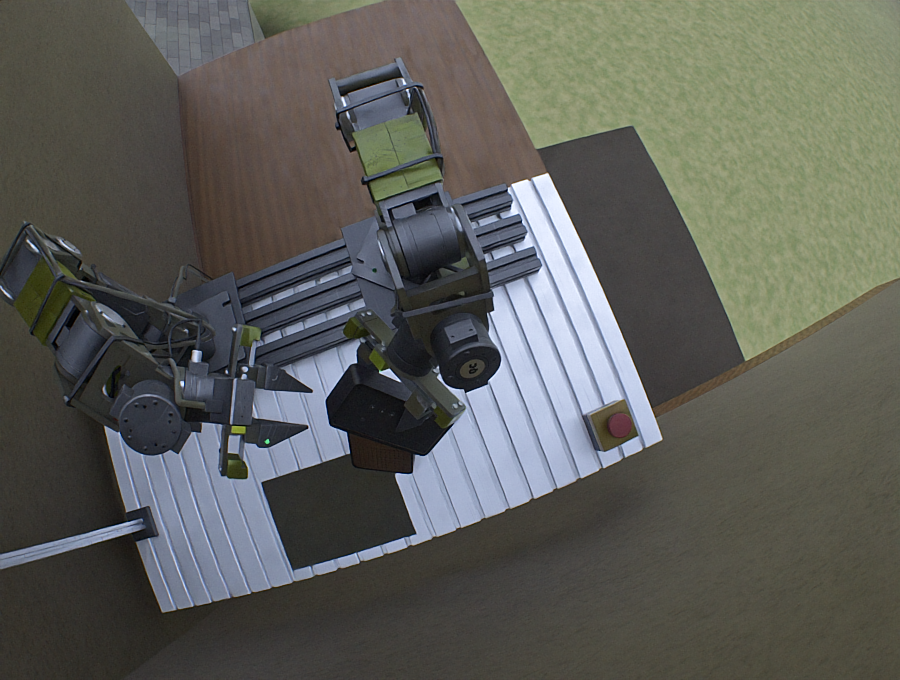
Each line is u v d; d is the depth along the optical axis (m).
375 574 0.909
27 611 0.421
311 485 0.747
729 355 3.238
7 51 0.633
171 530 0.715
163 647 0.678
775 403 0.948
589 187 3.477
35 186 0.733
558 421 0.787
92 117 1.013
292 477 0.748
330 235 1.642
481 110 1.773
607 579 0.515
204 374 0.430
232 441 0.756
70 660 0.450
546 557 0.680
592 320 0.834
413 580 0.792
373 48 1.833
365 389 0.506
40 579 0.477
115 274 1.014
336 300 0.774
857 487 0.402
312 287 0.777
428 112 0.403
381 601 0.723
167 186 1.477
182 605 0.685
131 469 0.745
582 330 0.818
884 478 0.380
